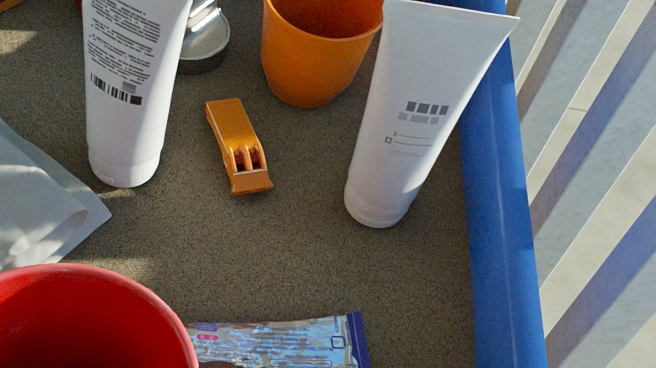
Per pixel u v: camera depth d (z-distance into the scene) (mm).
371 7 566
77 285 384
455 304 521
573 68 755
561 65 753
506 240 490
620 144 649
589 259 1591
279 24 532
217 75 588
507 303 469
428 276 529
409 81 460
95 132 492
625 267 576
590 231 1628
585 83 1850
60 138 535
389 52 451
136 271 499
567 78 764
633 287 573
